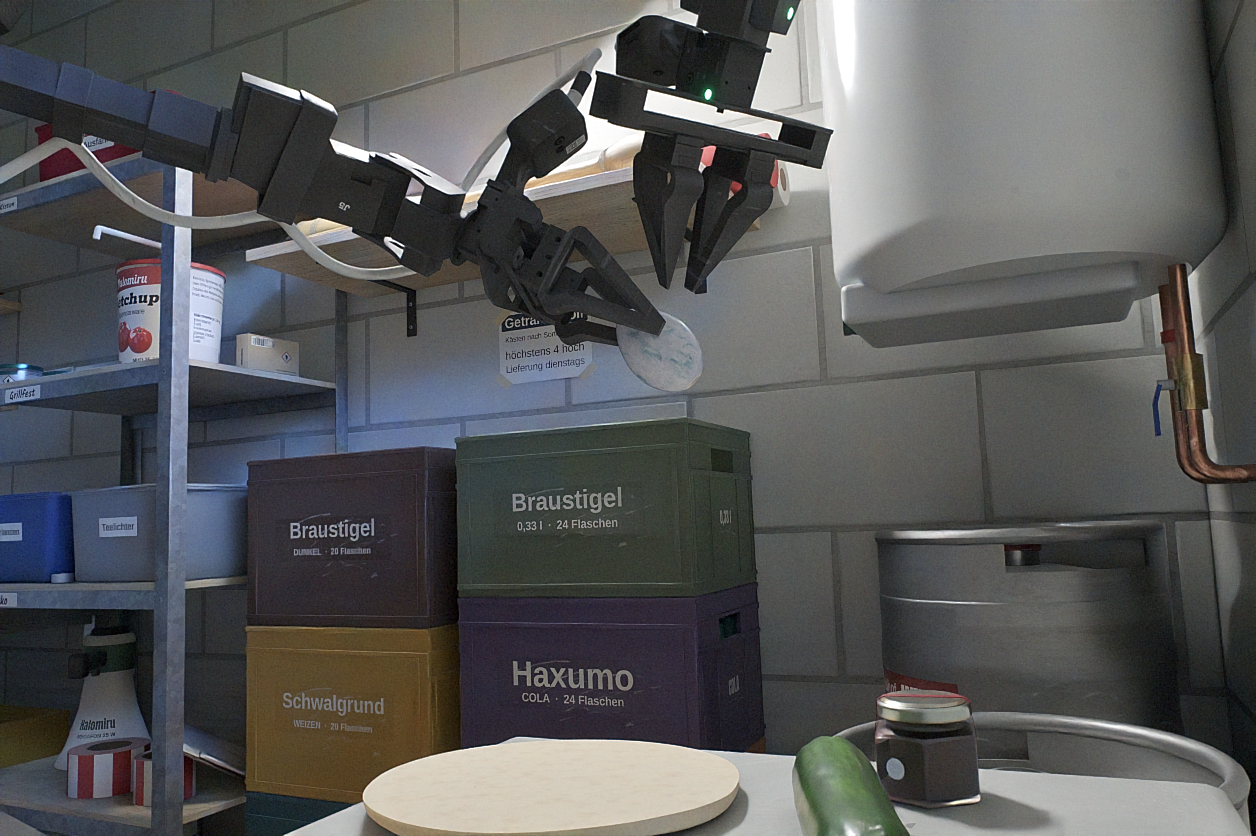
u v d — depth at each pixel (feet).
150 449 7.458
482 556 4.697
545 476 4.581
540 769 1.982
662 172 1.819
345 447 6.530
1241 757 4.020
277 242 6.970
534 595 4.549
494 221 1.729
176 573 5.188
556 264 1.798
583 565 4.449
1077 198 2.940
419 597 4.840
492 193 1.948
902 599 3.844
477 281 6.227
